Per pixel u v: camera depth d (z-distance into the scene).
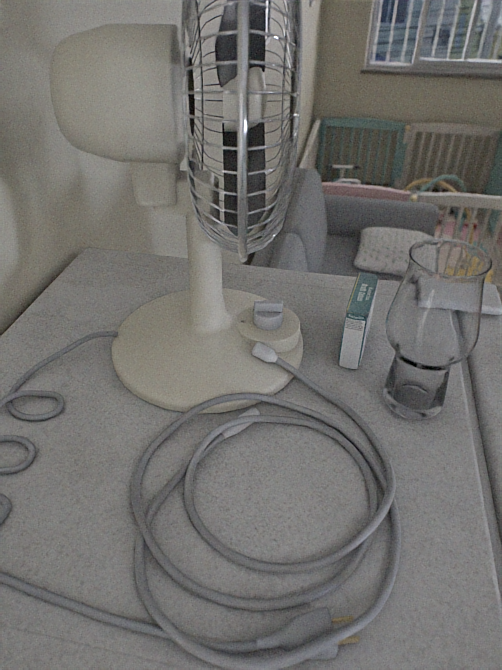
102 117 0.409
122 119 0.409
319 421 0.519
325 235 2.800
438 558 0.408
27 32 0.636
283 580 0.393
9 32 0.605
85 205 0.824
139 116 0.408
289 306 0.675
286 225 2.308
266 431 0.508
